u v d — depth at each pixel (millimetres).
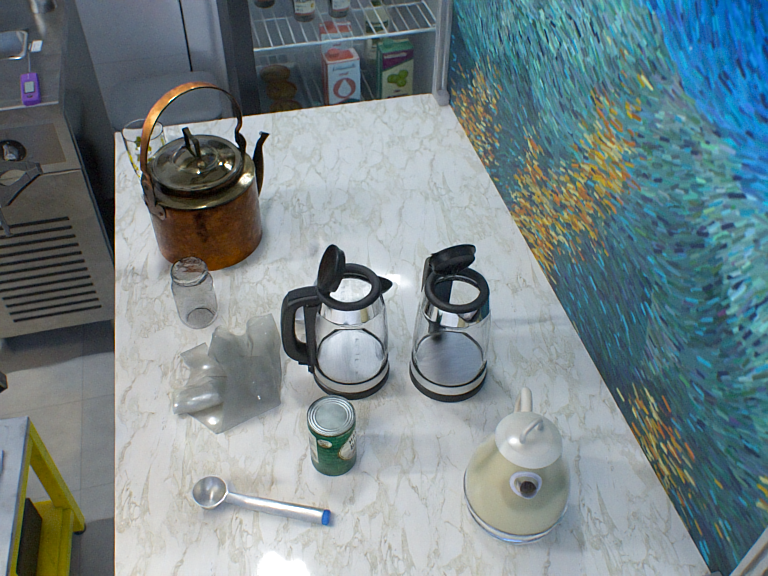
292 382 1287
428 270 1240
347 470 1164
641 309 1127
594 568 1063
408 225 1569
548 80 1310
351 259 1497
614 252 1180
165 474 1163
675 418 1083
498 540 1080
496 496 1019
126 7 2313
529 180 1465
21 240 1972
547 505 1014
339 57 2078
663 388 1102
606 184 1169
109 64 2424
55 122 1768
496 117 1584
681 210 985
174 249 1443
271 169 1700
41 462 1703
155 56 2443
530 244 1514
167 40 2416
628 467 1175
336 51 2070
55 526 1803
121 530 1100
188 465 1175
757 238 850
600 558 1073
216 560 1069
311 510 1098
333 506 1127
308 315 1169
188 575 1054
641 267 1107
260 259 1497
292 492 1143
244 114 1937
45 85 1757
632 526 1107
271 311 1400
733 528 987
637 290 1129
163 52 2440
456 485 1152
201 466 1173
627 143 1089
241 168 1414
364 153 1743
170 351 1333
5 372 2311
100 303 2188
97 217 1983
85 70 2210
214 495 1135
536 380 1291
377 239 1539
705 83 895
